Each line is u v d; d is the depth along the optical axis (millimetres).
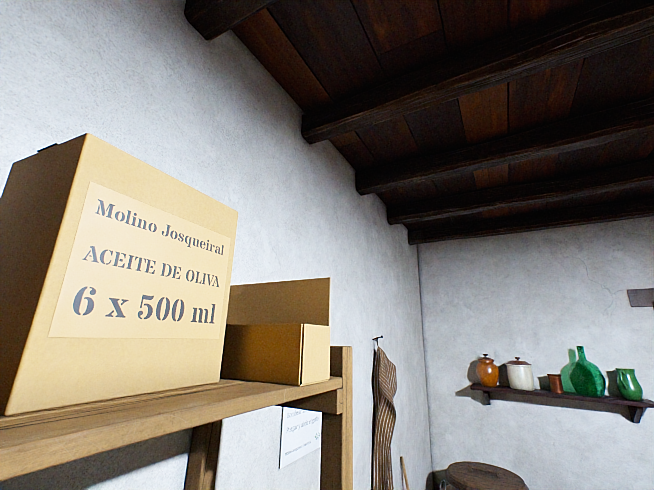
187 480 769
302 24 1100
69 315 352
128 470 670
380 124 1589
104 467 633
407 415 2353
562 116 1515
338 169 1788
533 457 2479
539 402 2544
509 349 2726
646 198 2281
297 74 1300
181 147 878
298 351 522
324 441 634
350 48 1183
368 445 1705
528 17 1067
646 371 2312
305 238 1390
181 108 895
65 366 345
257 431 1003
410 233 3030
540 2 1022
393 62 1237
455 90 1186
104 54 731
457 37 1134
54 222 364
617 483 2245
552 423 2477
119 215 412
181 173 868
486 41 1148
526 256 2846
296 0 1025
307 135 1460
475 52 1141
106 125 713
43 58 629
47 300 337
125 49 775
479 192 2217
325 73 1295
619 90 1361
